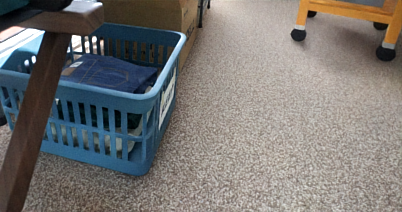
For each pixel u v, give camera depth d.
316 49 1.376
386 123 0.902
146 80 0.857
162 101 0.726
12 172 0.318
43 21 0.355
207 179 0.704
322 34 1.545
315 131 0.864
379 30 1.613
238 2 2.052
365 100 1.010
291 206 0.644
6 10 0.280
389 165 0.753
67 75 0.817
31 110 0.336
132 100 0.592
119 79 0.805
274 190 0.680
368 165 0.752
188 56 1.288
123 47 0.977
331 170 0.735
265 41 1.449
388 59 1.263
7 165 0.321
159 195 0.663
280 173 0.724
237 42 1.433
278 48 1.379
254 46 1.394
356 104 0.989
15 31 0.990
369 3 1.292
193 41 1.418
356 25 1.678
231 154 0.777
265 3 2.042
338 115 0.933
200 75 1.143
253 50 1.354
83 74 0.829
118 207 0.635
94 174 0.712
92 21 0.354
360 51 1.365
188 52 1.307
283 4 2.028
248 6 1.971
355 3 1.321
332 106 0.976
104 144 0.691
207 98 1.005
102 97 0.629
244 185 0.691
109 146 0.725
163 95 0.725
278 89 1.063
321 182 0.702
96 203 0.643
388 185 0.698
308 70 1.193
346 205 0.649
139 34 0.944
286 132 0.858
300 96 1.025
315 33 1.556
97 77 0.814
